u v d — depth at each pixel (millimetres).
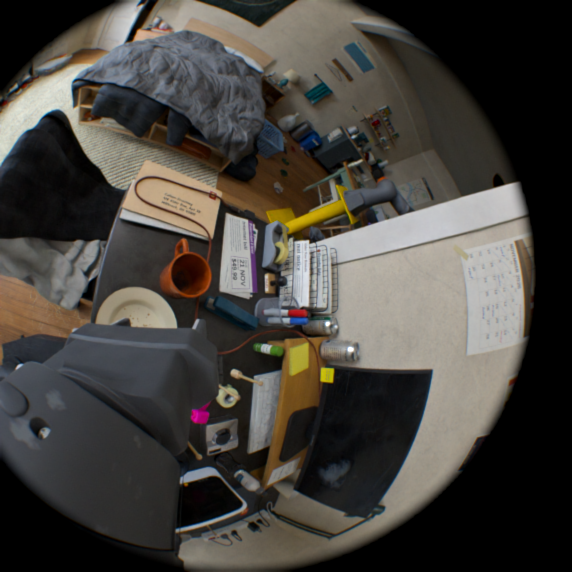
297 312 437
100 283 301
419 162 2046
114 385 55
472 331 178
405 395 229
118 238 334
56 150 221
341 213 1365
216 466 342
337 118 2162
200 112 871
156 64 539
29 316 550
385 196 976
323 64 1217
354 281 571
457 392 157
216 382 100
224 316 445
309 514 267
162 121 989
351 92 1540
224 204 500
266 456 443
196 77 713
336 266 646
